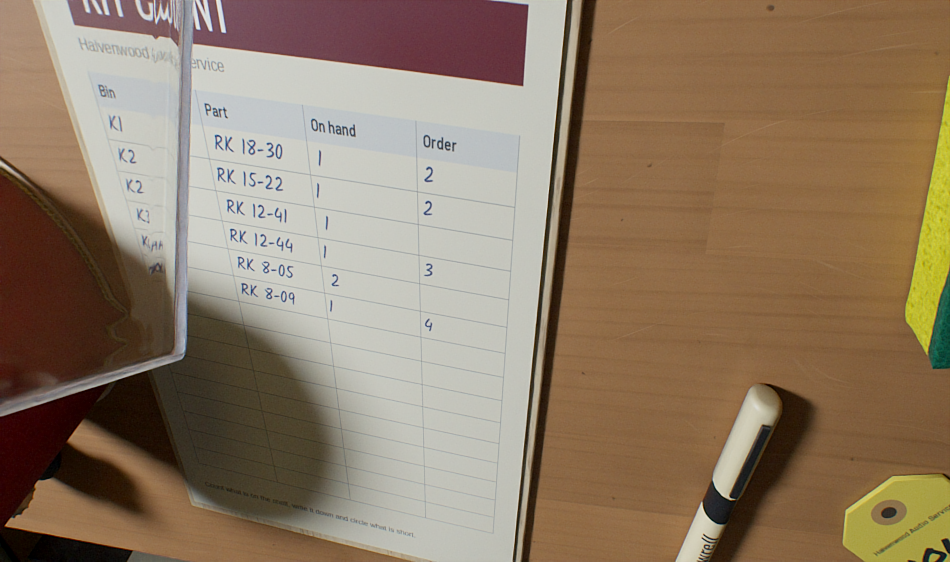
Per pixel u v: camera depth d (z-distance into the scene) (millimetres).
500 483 310
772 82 195
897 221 209
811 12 183
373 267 257
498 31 199
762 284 231
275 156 240
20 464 265
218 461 349
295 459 334
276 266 268
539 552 340
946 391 239
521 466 300
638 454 288
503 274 246
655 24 193
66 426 295
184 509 392
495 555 341
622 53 200
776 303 234
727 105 201
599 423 283
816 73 191
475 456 303
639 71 202
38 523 443
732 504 273
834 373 245
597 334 258
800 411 257
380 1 202
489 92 210
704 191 218
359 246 253
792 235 219
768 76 194
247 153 241
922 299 210
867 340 234
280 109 229
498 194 229
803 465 272
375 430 308
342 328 278
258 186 248
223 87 229
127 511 408
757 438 247
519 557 340
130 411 351
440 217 239
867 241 215
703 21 190
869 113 194
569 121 211
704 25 191
